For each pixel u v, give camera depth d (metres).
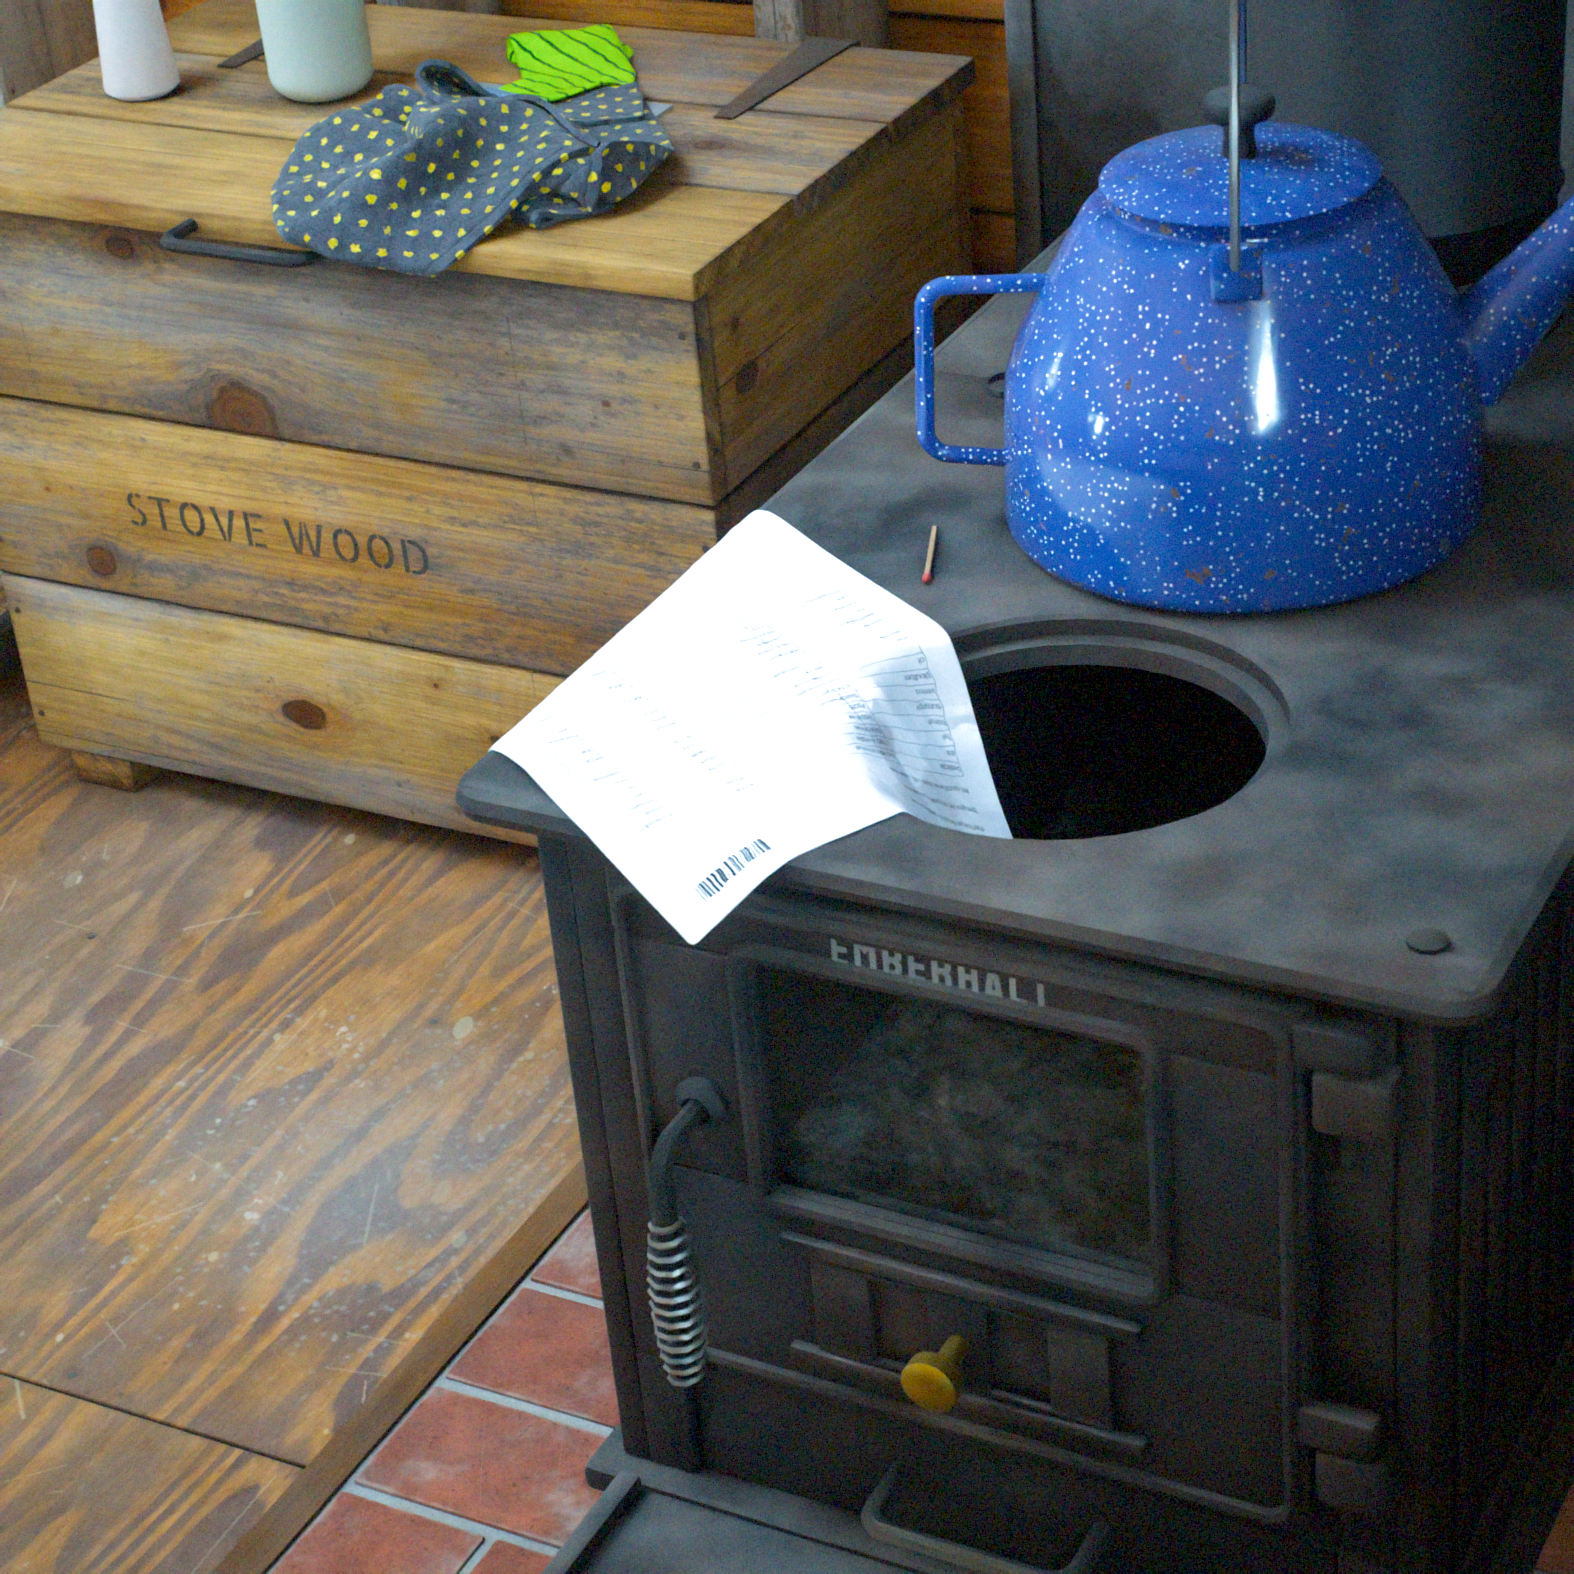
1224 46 2.375
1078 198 2.490
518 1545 1.874
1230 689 1.440
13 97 2.997
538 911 2.456
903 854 1.318
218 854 2.567
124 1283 2.117
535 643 2.374
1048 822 1.901
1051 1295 1.384
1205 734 1.968
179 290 2.366
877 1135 1.651
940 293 1.516
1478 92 1.584
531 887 2.486
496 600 2.371
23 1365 2.056
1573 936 1.425
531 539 2.326
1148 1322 1.365
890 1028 1.735
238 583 2.485
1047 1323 1.386
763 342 2.257
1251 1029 1.260
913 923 1.325
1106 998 1.290
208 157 2.397
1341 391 1.424
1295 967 1.230
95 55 3.085
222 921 2.482
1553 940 1.393
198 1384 2.025
